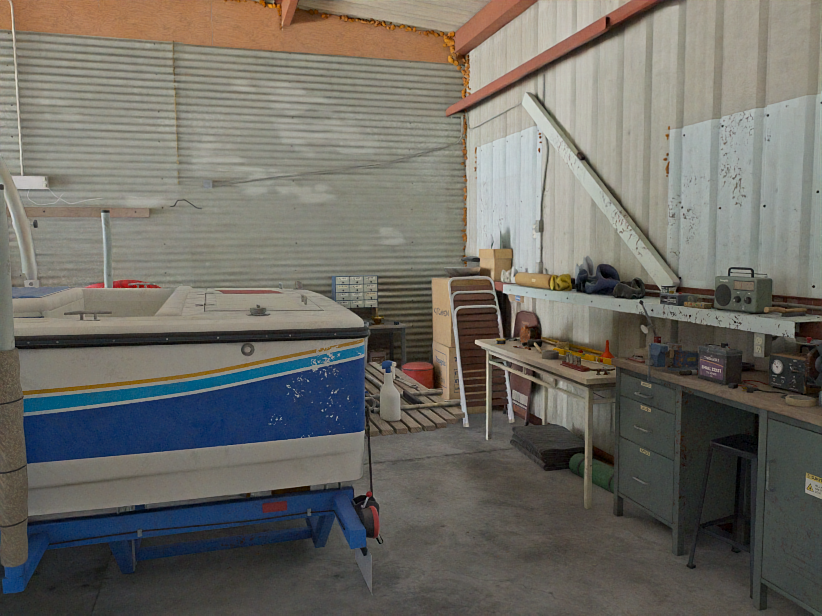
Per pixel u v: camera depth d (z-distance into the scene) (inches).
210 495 99.85
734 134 138.04
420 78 274.24
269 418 99.05
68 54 236.90
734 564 126.87
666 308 140.67
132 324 91.54
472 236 278.63
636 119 169.90
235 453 98.52
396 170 274.25
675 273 158.29
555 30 208.88
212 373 95.31
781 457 105.35
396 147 274.11
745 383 119.61
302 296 118.37
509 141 241.04
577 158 191.02
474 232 276.12
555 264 212.08
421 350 283.99
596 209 188.59
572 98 199.77
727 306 128.13
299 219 265.48
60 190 240.17
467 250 284.26
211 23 250.13
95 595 117.64
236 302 114.56
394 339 280.18
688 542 136.36
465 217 283.63
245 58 253.99
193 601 115.35
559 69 205.58
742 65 135.71
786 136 125.70
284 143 261.35
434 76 275.96
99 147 242.15
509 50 238.76
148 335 90.96
